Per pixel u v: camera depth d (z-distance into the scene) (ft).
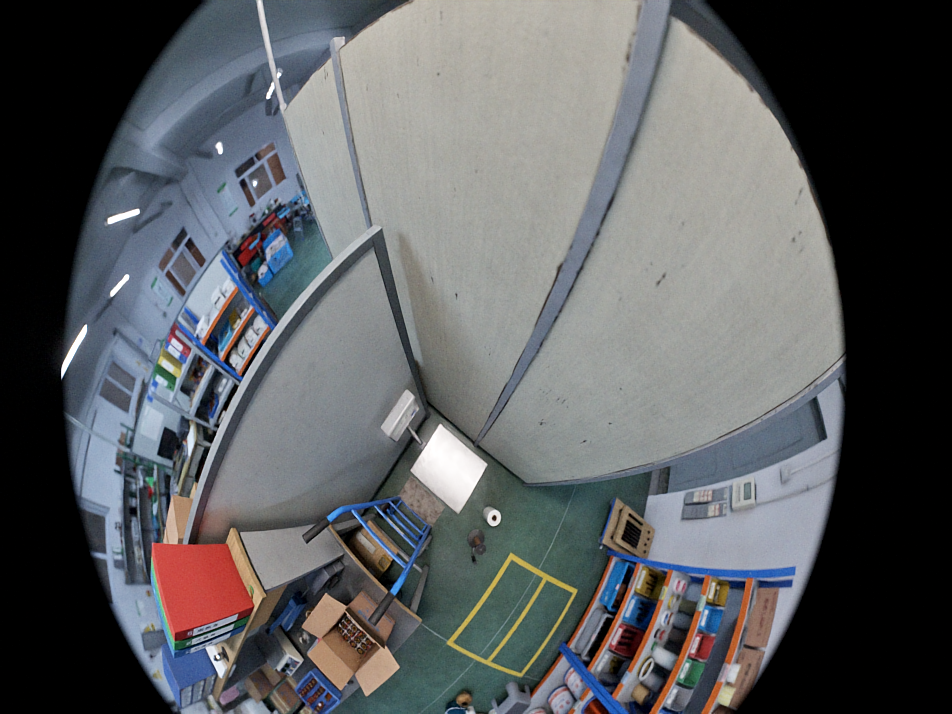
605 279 0.789
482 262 1.331
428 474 4.990
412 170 1.054
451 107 0.605
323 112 0.809
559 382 1.596
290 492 1.655
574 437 1.947
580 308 1.027
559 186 0.652
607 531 3.873
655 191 0.331
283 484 1.512
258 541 1.009
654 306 0.625
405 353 2.971
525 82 0.362
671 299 0.520
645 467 1.249
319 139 1.095
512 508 4.850
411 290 2.226
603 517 4.454
